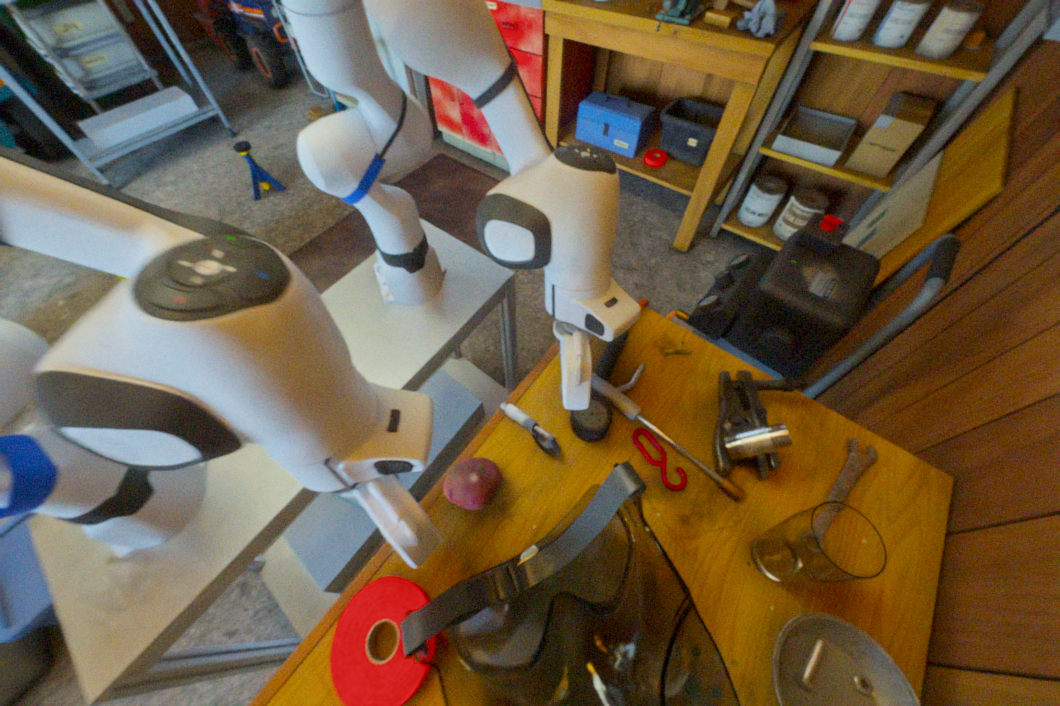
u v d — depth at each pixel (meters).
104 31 2.751
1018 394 0.504
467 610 0.381
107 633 0.566
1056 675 0.317
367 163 0.629
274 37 3.541
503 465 0.563
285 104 3.453
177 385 0.194
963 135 1.182
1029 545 0.390
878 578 0.461
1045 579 0.361
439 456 1.281
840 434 0.562
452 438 1.299
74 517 0.523
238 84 3.773
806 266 0.795
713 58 1.446
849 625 0.409
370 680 0.412
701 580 0.469
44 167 0.233
